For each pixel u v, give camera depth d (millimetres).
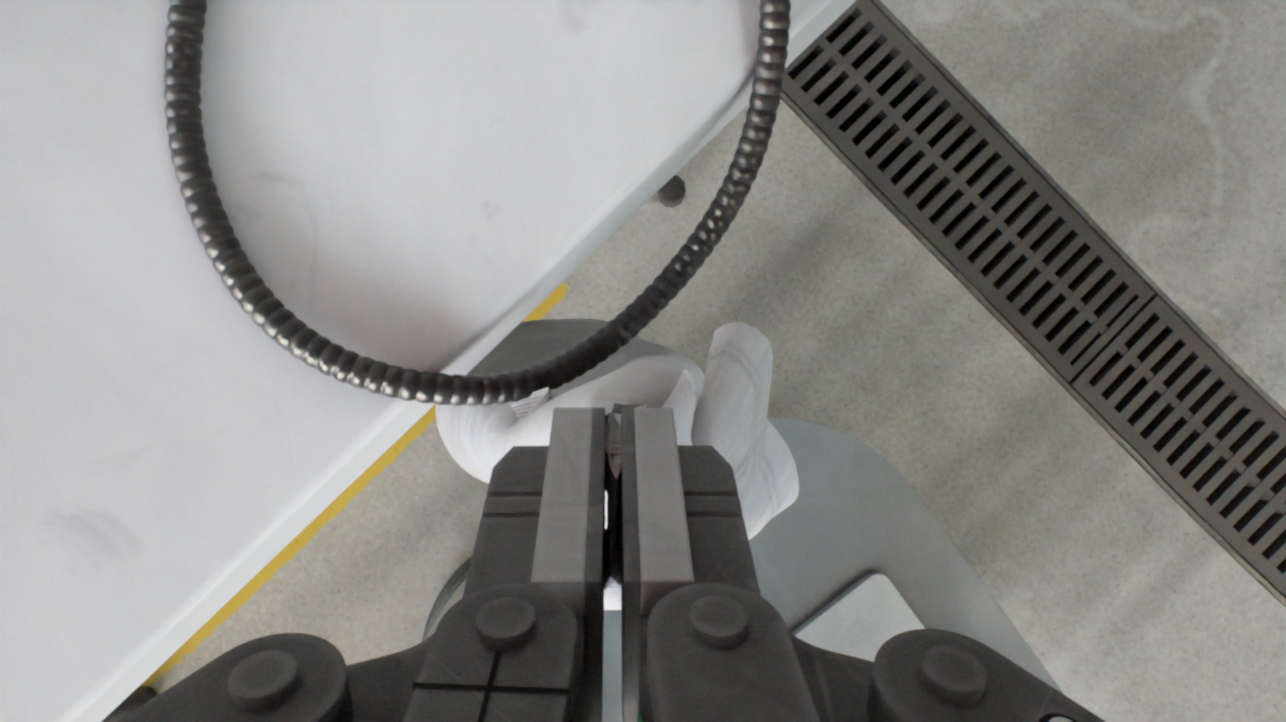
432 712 68
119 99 212
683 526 91
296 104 215
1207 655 993
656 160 222
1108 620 987
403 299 215
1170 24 1029
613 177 220
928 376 986
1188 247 1017
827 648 651
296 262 213
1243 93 1031
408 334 214
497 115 219
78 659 205
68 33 212
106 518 207
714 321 970
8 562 205
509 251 217
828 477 668
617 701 647
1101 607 987
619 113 221
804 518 665
